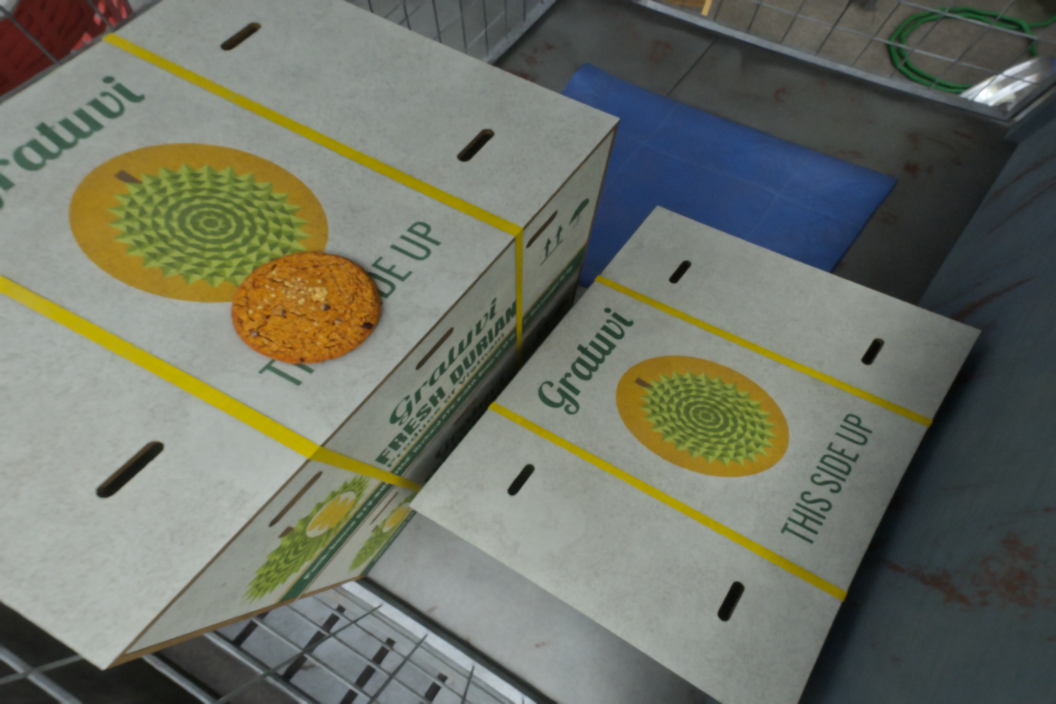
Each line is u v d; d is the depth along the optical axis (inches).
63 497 14.69
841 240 42.99
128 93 20.20
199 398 15.69
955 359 27.64
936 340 28.04
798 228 43.62
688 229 30.82
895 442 26.02
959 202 44.52
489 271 17.94
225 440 15.23
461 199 18.50
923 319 28.50
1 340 16.44
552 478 25.33
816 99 48.94
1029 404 23.47
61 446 15.21
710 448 25.88
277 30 21.51
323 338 16.05
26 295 16.99
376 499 24.12
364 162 19.10
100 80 20.41
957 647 18.94
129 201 18.40
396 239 17.89
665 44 51.74
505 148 19.39
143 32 21.35
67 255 17.57
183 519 14.43
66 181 18.68
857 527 24.55
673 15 51.94
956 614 19.77
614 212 44.45
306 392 15.77
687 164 46.23
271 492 14.66
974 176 45.48
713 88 49.63
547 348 27.96
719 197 44.81
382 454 20.62
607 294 29.22
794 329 28.32
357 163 19.11
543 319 30.74
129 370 16.06
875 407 26.68
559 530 24.44
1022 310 28.68
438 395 22.04
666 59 51.03
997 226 38.53
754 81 49.86
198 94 20.23
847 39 94.37
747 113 48.46
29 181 18.66
